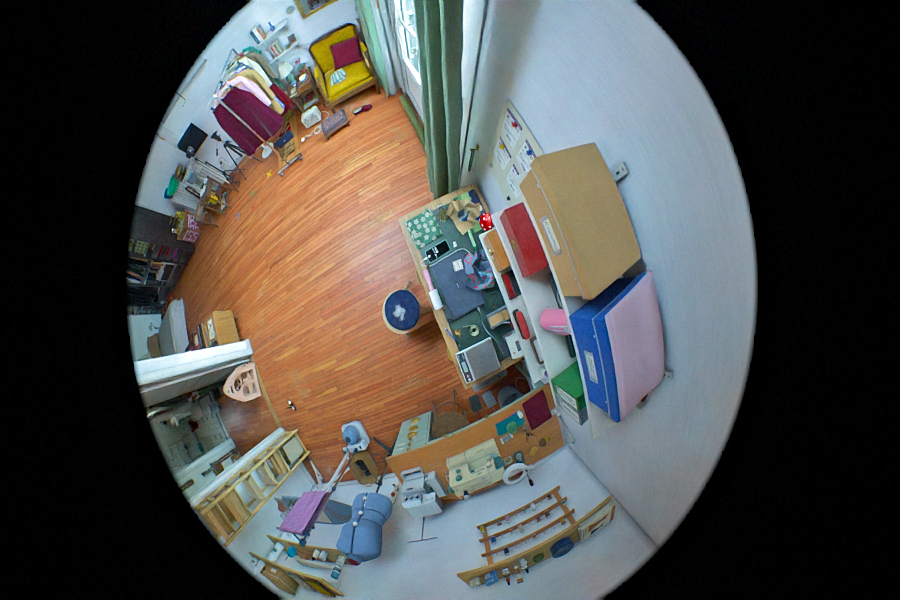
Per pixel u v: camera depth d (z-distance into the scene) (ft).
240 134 4.198
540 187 1.358
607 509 1.824
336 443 7.108
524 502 3.682
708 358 0.659
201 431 6.943
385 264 7.321
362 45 5.469
